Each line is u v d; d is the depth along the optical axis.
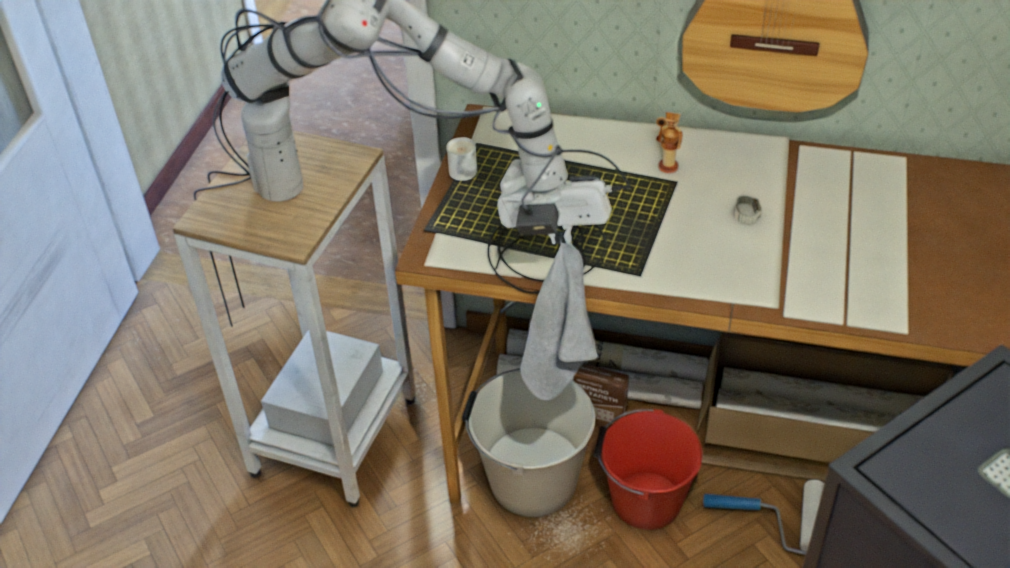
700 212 2.388
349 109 4.036
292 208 2.387
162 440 3.024
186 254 2.397
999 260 2.262
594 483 2.887
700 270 2.267
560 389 2.377
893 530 1.770
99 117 3.124
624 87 2.605
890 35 2.371
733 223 2.361
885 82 2.448
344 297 3.379
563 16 2.515
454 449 2.714
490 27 2.576
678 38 2.488
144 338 3.286
